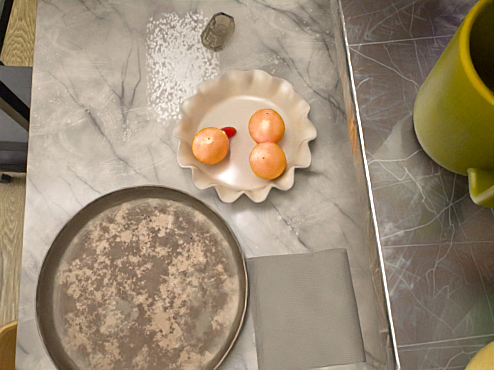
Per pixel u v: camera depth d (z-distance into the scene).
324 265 0.902
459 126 0.277
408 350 0.304
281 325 0.880
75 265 0.928
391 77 0.360
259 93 1.009
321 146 0.987
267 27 1.074
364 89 0.358
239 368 0.866
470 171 0.306
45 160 0.994
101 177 0.980
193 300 0.902
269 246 0.929
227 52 1.058
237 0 1.097
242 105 1.014
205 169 0.972
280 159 0.908
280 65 1.045
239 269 0.907
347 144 0.987
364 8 0.379
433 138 0.308
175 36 1.073
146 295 0.907
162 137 1.002
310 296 0.895
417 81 0.359
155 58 1.058
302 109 0.963
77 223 0.933
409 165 0.340
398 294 0.314
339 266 0.888
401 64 0.363
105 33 1.081
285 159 0.922
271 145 0.913
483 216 0.327
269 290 0.899
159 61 1.055
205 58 1.055
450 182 0.335
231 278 0.912
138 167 0.984
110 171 0.983
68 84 1.045
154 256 0.929
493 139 0.266
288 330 0.878
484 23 0.284
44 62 1.063
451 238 0.324
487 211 0.328
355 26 0.374
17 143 1.655
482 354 0.288
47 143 1.005
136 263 0.926
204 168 0.973
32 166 0.991
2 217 1.897
